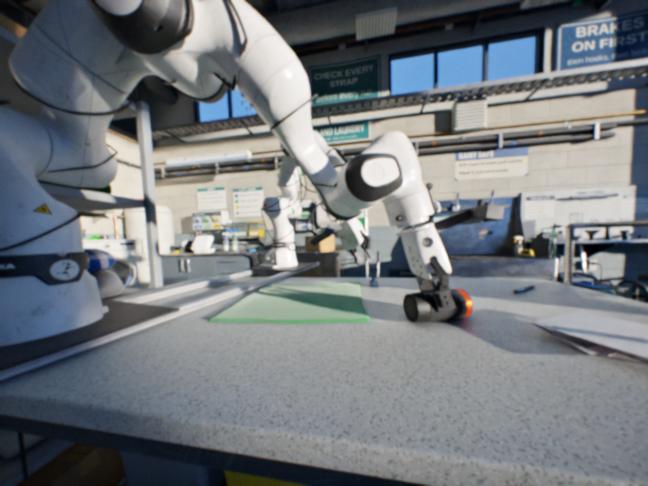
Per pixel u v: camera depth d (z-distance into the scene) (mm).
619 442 173
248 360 306
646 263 2314
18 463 545
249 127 2935
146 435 217
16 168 320
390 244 2771
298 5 2727
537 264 1955
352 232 696
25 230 335
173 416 212
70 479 653
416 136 2610
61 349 308
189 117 3239
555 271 1935
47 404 239
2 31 512
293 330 402
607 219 2335
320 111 2606
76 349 338
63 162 376
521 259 1974
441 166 2604
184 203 3263
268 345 348
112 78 338
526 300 541
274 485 498
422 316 397
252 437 195
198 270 2630
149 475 568
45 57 295
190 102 3220
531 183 2451
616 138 2287
